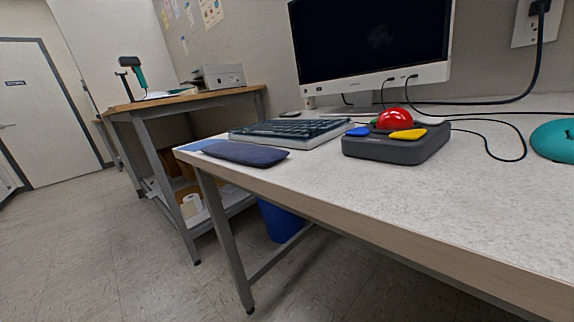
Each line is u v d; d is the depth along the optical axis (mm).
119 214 1900
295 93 1127
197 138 2502
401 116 300
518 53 533
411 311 764
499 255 127
